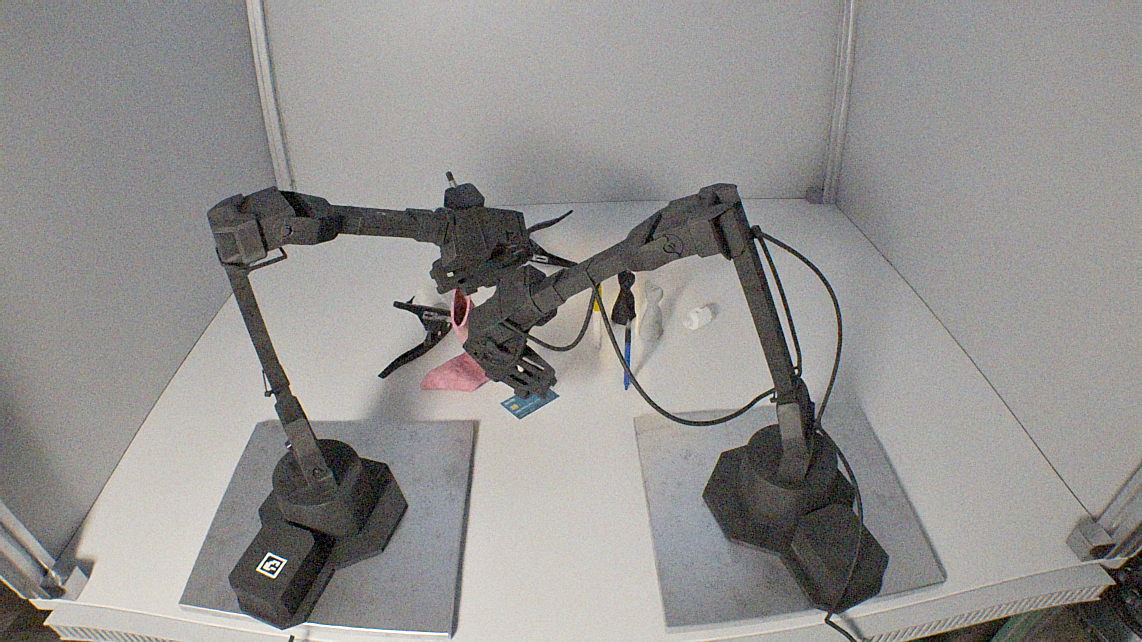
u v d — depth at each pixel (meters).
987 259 1.003
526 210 1.697
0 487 0.626
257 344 0.631
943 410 0.952
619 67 1.541
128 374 0.942
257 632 0.649
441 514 0.809
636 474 0.886
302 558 0.676
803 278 1.347
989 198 0.983
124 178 0.938
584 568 0.750
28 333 0.695
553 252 1.482
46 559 0.647
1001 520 0.736
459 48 1.505
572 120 1.612
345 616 0.664
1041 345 0.849
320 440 0.816
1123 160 0.657
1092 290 0.728
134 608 0.650
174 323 1.111
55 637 1.335
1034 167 0.844
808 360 1.096
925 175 1.207
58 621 0.625
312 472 0.703
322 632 0.658
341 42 1.480
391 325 1.236
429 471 0.878
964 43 0.993
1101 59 0.675
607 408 1.012
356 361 1.135
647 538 0.787
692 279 1.357
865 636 0.627
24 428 0.673
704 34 1.497
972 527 0.736
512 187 1.705
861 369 1.064
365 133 1.610
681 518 0.792
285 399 0.678
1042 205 0.833
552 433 0.966
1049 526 0.711
